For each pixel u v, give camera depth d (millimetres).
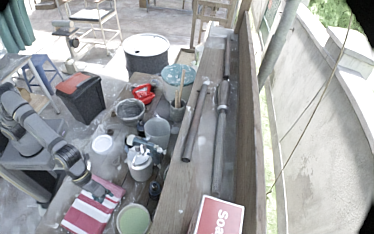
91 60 2874
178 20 4088
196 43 3385
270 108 2230
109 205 694
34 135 517
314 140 1231
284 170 1577
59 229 631
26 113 505
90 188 582
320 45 1300
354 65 1046
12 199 1442
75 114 1910
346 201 810
